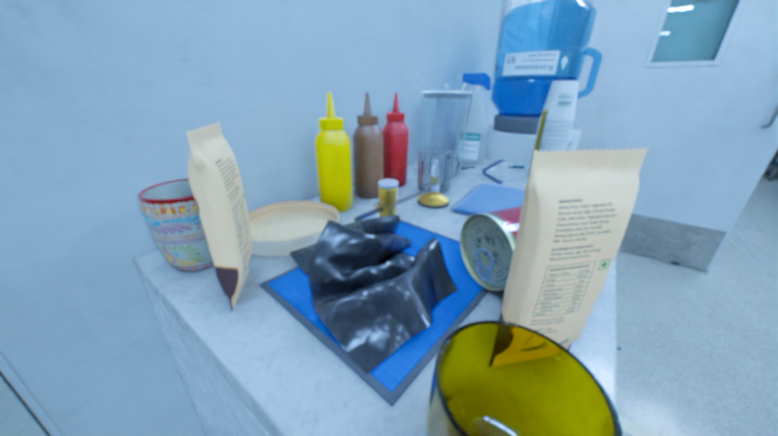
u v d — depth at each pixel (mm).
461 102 1073
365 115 528
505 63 894
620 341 1356
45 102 286
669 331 1416
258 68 444
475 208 513
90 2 293
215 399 312
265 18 434
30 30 268
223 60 403
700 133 1712
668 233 1945
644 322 1470
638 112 1848
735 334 1403
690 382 1166
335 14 533
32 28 269
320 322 267
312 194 596
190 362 341
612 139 1971
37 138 287
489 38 1136
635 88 1822
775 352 1307
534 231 171
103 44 307
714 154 1704
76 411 367
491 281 308
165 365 442
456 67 972
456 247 399
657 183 1900
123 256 367
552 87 691
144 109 348
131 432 427
